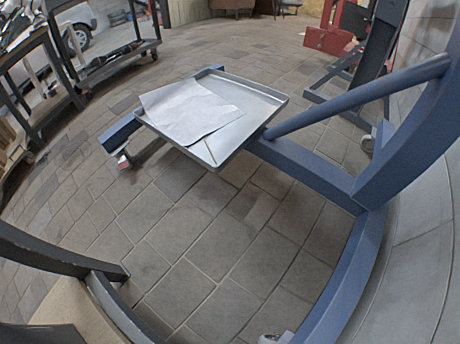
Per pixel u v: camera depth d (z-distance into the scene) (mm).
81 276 241
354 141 688
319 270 416
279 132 397
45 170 591
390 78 171
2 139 495
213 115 491
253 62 1090
